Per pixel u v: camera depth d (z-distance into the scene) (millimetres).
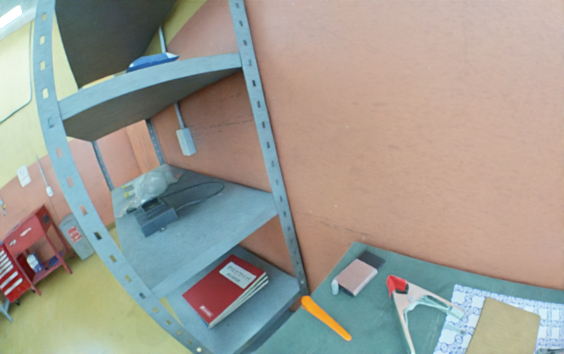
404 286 324
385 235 435
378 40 269
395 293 303
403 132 318
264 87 472
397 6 218
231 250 995
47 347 549
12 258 870
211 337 572
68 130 265
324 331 298
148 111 732
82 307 1130
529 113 155
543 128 143
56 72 1388
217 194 683
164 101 612
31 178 1382
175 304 712
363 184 419
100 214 2344
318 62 357
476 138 236
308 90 402
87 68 630
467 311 237
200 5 469
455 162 275
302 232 634
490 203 251
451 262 342
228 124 637
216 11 443
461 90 223
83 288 1365
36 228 1202
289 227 616
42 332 663
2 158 882
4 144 886
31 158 1353
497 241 256
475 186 263
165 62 319
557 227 151
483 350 159
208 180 827
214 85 596
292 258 652
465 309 243
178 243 465
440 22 192
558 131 122
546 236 173
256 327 601
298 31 346
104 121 426
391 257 410
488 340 169
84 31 350
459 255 324
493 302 220
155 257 424
